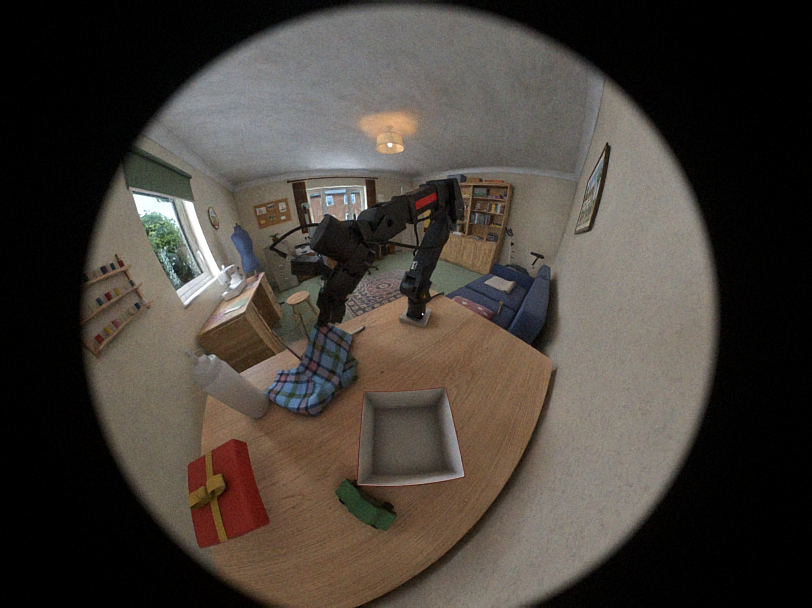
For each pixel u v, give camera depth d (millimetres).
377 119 835
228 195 1137
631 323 78
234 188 1245
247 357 838
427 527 93
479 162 1794
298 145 1004
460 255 3246
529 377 288
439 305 554
